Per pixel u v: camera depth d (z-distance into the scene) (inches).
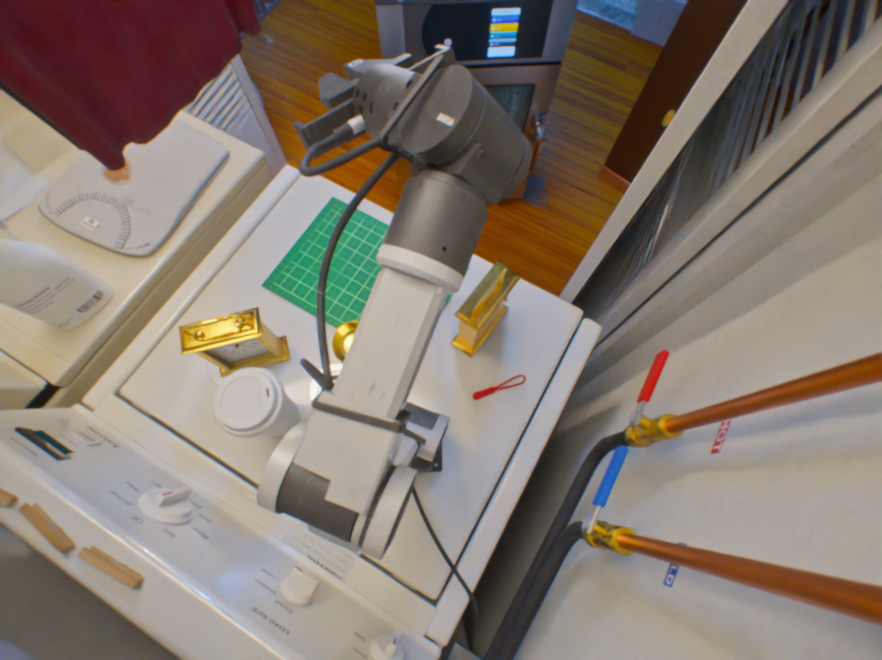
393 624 24.37
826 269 16.36
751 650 10.87
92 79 19.64
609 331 39.48
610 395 35.93
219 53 24.44
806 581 8.61
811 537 10.94
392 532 11.36
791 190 18.84
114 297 31.07
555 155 80.44
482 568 25.79
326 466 10.92
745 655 10.96
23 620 23.78
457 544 26.11
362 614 23.77
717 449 16.90
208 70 24.37
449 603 25.13
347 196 34.07
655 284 30.80
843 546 10.02
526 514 42.14
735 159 24.32
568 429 44.31
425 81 10.68
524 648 24.91
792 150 18.80
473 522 26.57
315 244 32.50
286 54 87.77
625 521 21.23
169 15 21.20
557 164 79.78
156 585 19.42
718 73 17.81
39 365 29.38
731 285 24.10
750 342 18.87
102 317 30.56
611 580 19.48
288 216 33.40
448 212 10.55
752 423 15.71
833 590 8.00
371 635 22.55
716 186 25.19
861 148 15.85
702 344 23.63
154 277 31.99
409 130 11.04
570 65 87.87
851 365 10.46
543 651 22.31
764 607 11.17
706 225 24.32
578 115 83.64
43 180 34.18
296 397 28.86
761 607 11.26
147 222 32.35
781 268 19.71
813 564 10.50
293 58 87.44
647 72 87.54
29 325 30.30
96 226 32.11
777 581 9.28
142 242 31.89
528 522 39.69
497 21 46.25
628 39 90.50
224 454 27.62
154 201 32.77
